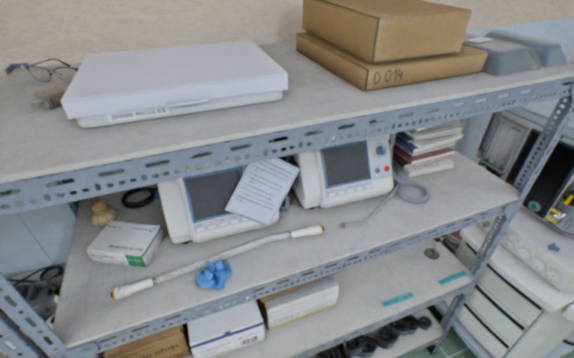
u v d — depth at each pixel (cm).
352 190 105.5
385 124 70.2
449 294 142.3
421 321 174.4
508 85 78.0
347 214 107.0
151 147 54.1
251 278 86.6
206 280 83.6
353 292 139.1
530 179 109.1
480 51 81.7
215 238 95.6
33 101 66.0
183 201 90.3
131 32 98.4
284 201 109.8
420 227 101.9
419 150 117.4
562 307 123.7
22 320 63.4
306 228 98.2
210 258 89.5
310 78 81.5
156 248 93.8
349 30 77.7
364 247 95.3
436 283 142.5
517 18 152.6
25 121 62.2
